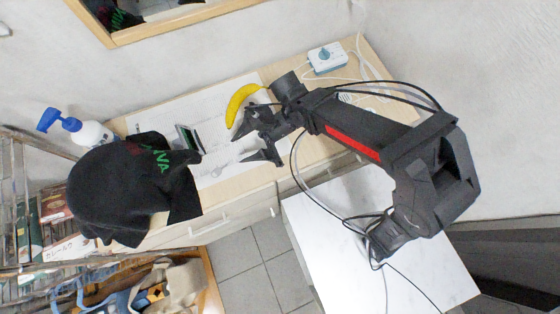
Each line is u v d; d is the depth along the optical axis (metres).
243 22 0.605
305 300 1.370
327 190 0.671
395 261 0.609
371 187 0.673
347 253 0.616
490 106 0.527
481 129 0.567
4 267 0.452
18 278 0.718
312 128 0.435
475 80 0.536
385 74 0.751
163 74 0.648
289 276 1.412
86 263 0.638
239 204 0.707
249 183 0.635
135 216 0.486
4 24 0.411
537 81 0.432
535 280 0.753
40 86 0.539
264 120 0.452
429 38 0.604
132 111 0.724
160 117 0.703
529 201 0.526
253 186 0.633
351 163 0.867
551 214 0.494
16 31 0.431
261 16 0.610
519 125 0.487
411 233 0.353
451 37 0.550
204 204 0.617
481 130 0.567
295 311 1.352
